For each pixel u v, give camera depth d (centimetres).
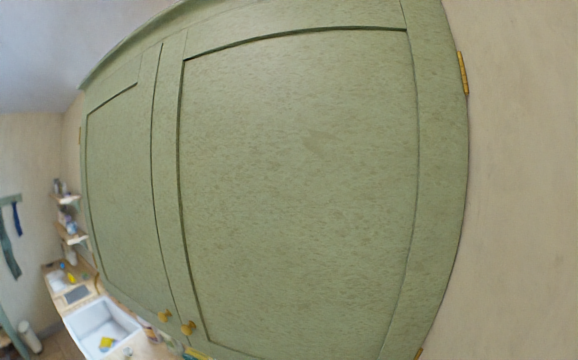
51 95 75.6
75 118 108.5
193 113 30.3
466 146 20.3
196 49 27.9
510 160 12.5
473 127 19.2
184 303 36.7
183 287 35.8
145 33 29.7
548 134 6.6
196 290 35.8
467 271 19.1
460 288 19.8
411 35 19.8
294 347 31.9
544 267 6.4
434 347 21.3
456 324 17.9
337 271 27.7
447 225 22.2
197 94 29.7
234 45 27.0
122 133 36.6
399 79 22.1
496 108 13.7
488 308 12.7
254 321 33.1
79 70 71.9
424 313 24.3
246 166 29.0
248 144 28.5
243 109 28.0
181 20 28.3
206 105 29.5
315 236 27.9
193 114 30.4
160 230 35.0
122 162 37.5
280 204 28.5
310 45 24.3
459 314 18.1
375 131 24.0
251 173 29.0
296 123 26.4
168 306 39.0
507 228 12.7
